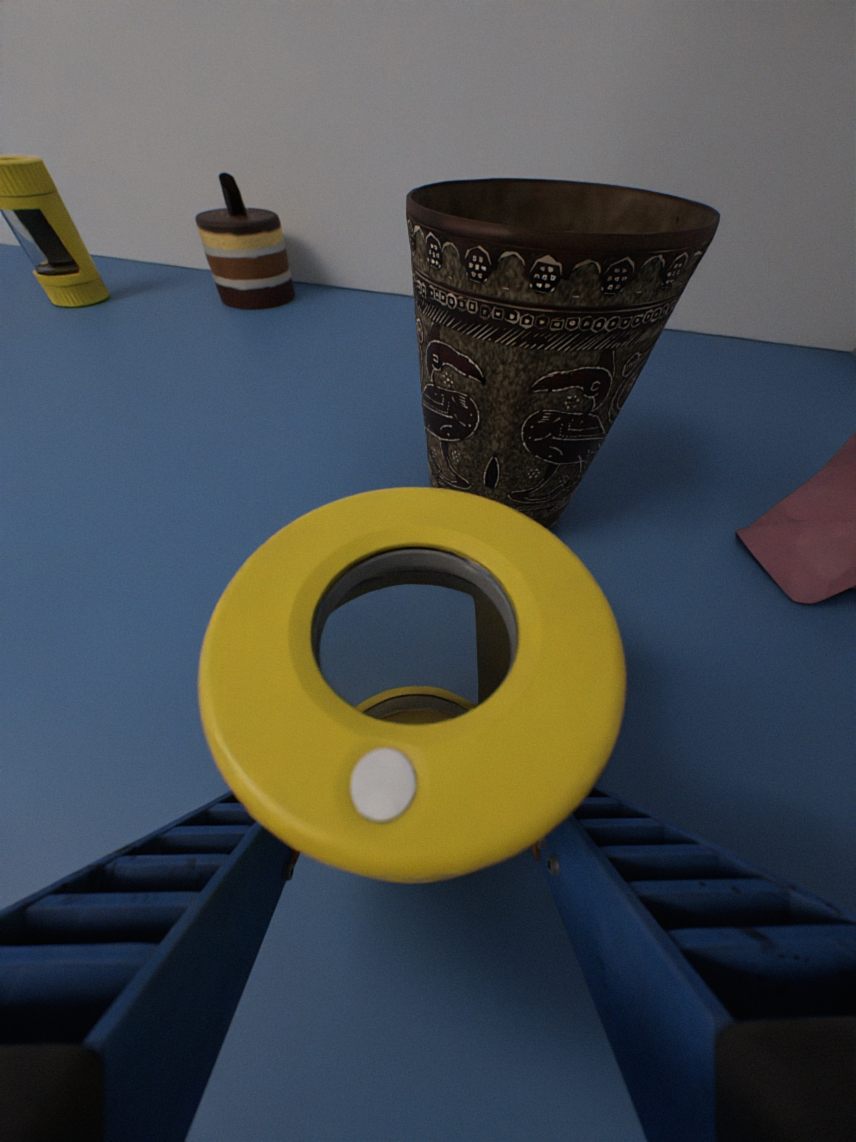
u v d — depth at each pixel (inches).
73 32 15.74
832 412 12.90
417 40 13.40
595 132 13.76
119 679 6.55
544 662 2.06
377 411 12.24
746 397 13.42
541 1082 3.98
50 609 7.38
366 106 14.90
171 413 11.87
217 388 12.92
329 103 15.13
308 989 4.35
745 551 8.78
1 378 13.00
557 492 7.34
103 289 17.65
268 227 16.04
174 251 20.91
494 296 4.72
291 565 2.44
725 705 6.52
